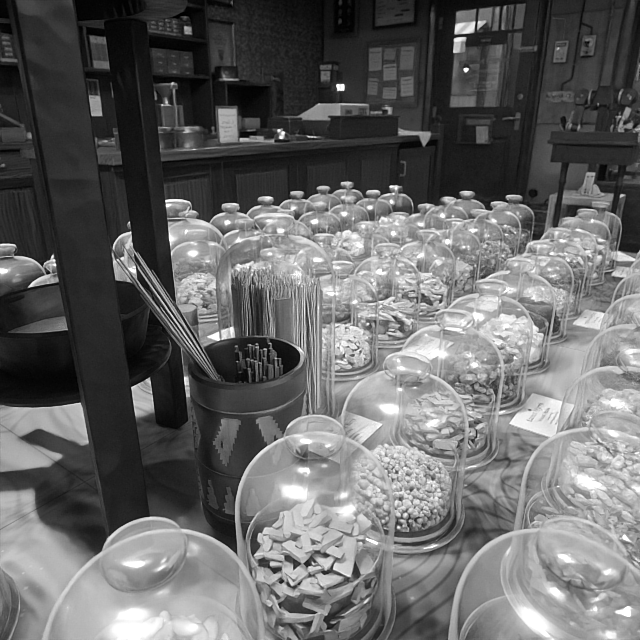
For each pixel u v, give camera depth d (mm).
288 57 5482
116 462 328
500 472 439
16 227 3270
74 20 248
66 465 449
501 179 5203
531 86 4795
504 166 5151
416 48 5257
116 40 386
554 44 4543
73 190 269
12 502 406
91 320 293
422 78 5322
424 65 5272
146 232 435
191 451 468
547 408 532
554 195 4056
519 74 4824
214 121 4538
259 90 4900
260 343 392
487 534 374
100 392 309
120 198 2006
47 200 265
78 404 545
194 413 354
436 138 3986
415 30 5224
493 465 448
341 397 557
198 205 2322
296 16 5452
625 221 4249
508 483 426
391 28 5361
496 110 5032
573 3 4393
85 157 267
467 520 387
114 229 2068
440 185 5581
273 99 5404
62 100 254
